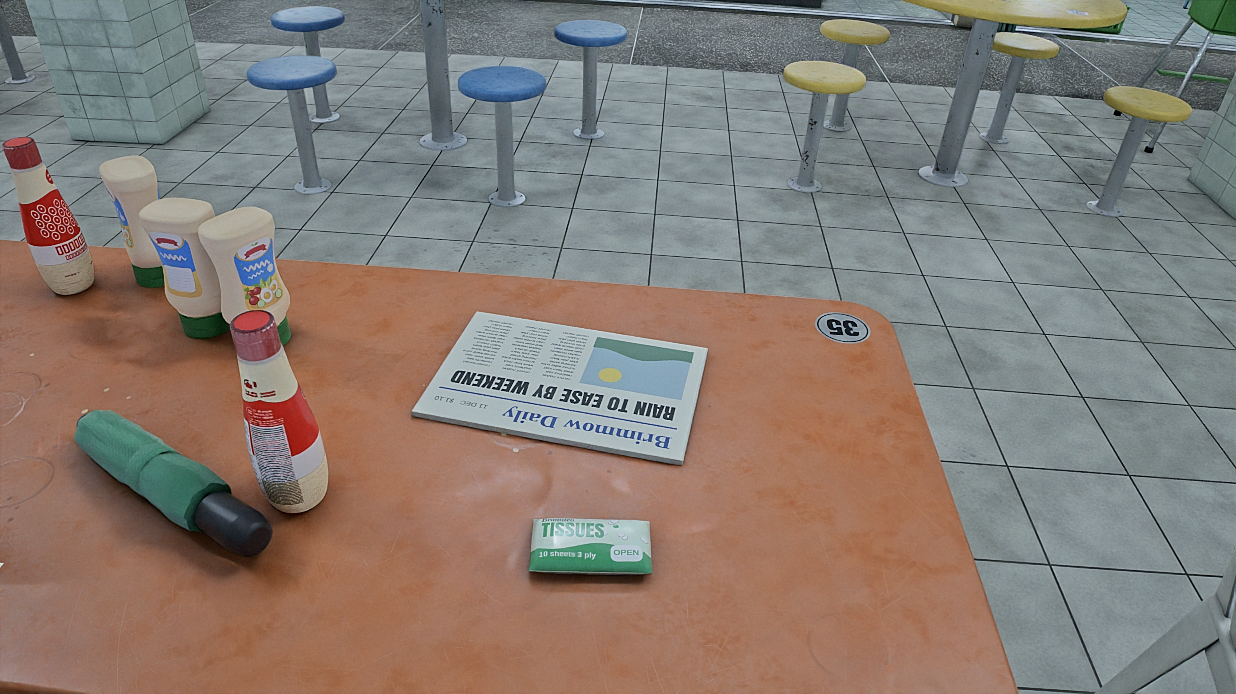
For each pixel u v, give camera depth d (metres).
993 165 3.444
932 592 0.692
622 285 1.083
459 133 3.470
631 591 0.683
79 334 0.947
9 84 3.859
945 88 4.298
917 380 2.178
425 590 0.675
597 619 0.659
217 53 4.330
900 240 2.837
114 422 0.758
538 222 2.837
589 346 0.952
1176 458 1.958
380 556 0.702
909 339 2.337
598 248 2.701
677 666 0.627
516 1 5.480
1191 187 3.363
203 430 0.822
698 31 5.015
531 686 0.608
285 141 3.353
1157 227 3.024
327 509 0.743
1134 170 3.483
